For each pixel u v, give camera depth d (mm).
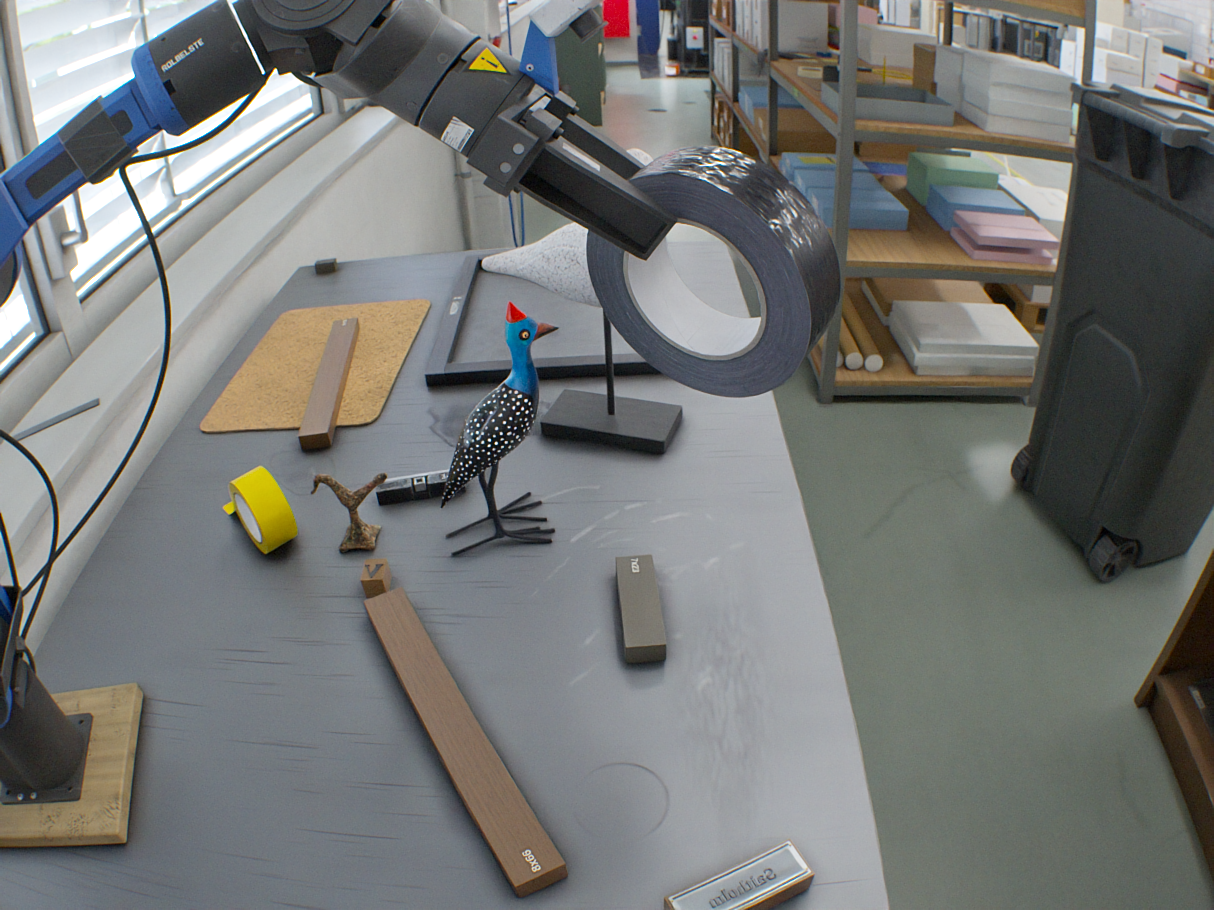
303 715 603
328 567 741
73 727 539
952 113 2041
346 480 849
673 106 6403
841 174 2124
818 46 3250
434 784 553
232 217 1449
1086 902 1196
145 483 865
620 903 475
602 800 540
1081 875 1245
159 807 524
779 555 729
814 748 563
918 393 2550
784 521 766
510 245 3312
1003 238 2255
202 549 767
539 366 983
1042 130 2037
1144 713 1525
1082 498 1884
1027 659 1703
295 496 831
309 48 343
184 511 819
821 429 2481
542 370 985
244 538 779
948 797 1446
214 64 327
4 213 313
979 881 1284
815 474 2303
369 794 545
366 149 1909
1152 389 1568
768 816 521
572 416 893
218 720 596
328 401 938
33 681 489
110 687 598
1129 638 1709
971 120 2161
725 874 464
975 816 1401
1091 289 1719
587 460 857
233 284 1246
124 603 705
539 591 708
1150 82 6767
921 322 2601
